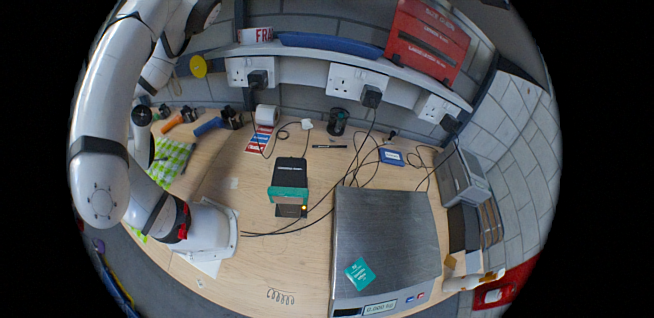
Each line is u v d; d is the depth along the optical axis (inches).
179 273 7.66
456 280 7.11
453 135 23.85
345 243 10.90
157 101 28.22
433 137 28.42
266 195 16.10
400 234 11.49
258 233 12.96
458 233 11.72
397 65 12.13
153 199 5.64
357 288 8.16
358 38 17.28
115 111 2.05
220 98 27.86
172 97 27.44
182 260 8.83
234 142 20.90
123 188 2.32
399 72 10.59
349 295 7.83
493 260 14.99
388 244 10.85
